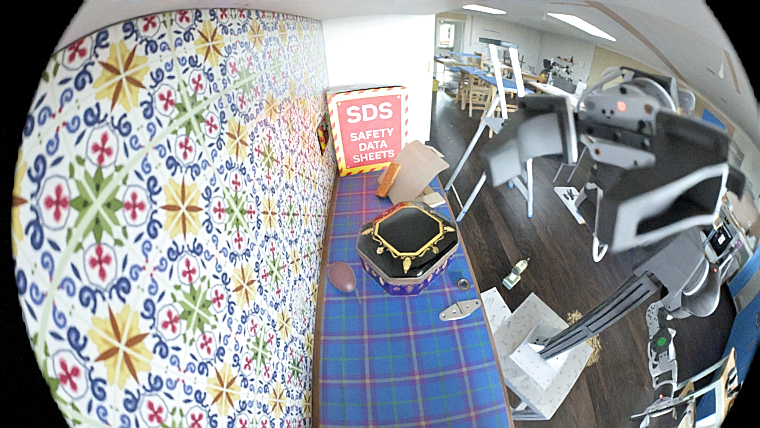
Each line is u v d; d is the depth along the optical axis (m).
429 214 0.540
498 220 1.953
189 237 0.149
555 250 1.694
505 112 1.628
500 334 0.837
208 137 0.172
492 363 0.393
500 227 1.894
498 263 1.640
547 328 0.817
